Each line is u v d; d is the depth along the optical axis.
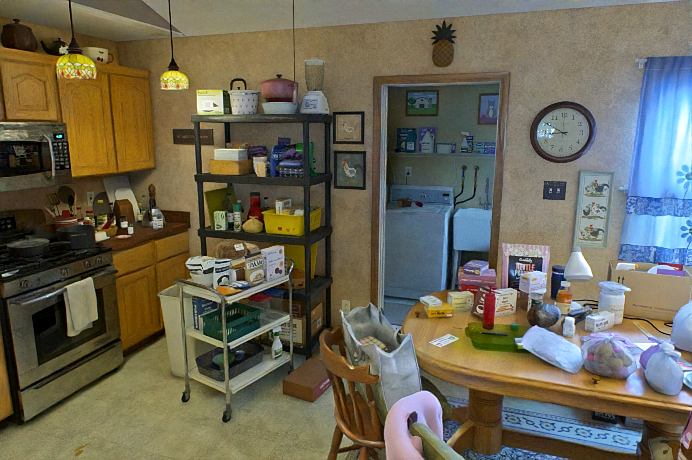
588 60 2.940
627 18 2.834
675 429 2.131
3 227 3.163
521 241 3.270
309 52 3.519
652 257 2.986
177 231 3.998
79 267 3.060
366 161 3.529
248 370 3.093
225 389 2.874
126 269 3.503
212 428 2.804
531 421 2.863
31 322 2.763
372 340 2.232
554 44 2.985
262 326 3.064
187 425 2.832
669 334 2.256
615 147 2.979
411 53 3.280
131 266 3.548
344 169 3.586
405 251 4.790
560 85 3.016
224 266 2.884
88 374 3.173
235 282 2.891
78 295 2.962
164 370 3.474
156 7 3.442
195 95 3.906
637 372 1.915
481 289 2.476
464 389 3.228
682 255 2.920
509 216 3.265
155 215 3.906
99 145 3.563
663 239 2.936
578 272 2.418
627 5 2.822
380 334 2.296
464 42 3.155
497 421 2.434
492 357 2.038
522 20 3.019
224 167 3.468
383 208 3.648
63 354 2.980
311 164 3.497
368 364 2.006
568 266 2.469
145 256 3.679
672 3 2.749
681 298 2.378
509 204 3.251
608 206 3.036
